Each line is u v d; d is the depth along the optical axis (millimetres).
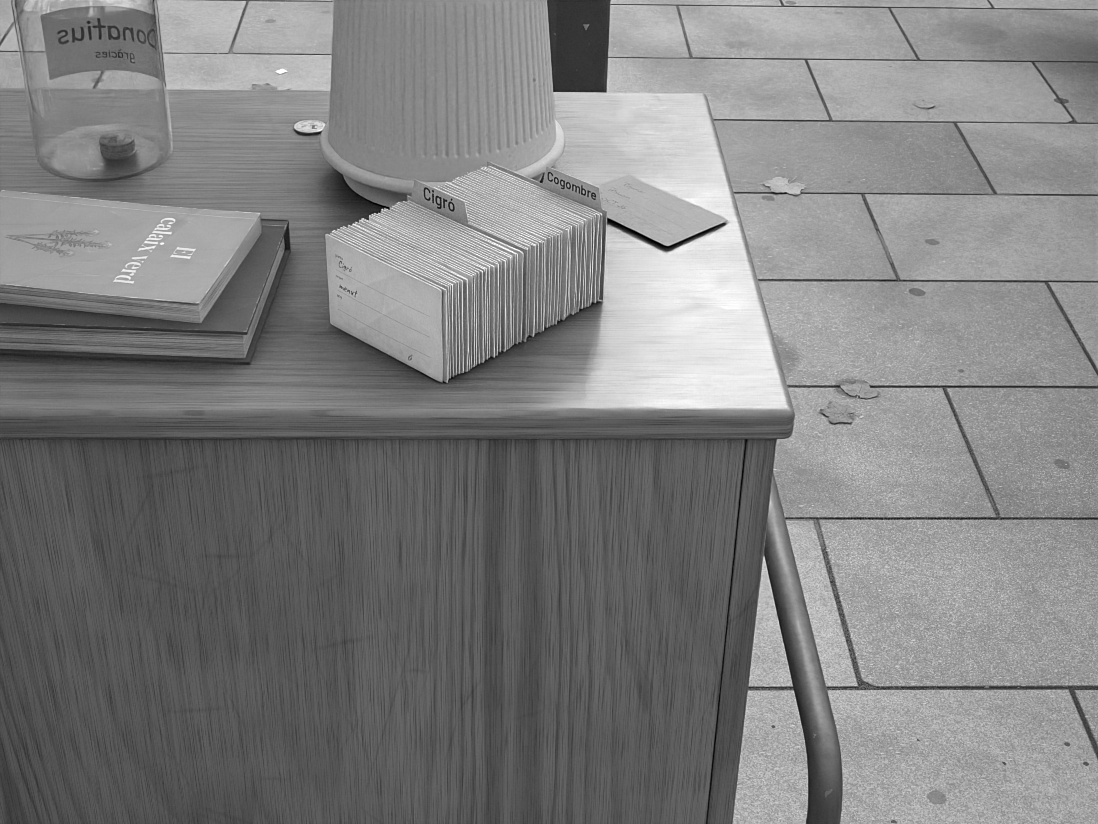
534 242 966
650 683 1047
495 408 930
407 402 933
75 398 930
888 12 4711
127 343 962
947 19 4673
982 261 3475
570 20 2648
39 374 950
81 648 1019
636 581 1002
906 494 2780
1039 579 2600
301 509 966
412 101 1080
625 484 963
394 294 945
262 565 988
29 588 992
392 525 974
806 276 3404
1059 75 4343
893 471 2835
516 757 1079
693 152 1218
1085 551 2661
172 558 983
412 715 1056
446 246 959
